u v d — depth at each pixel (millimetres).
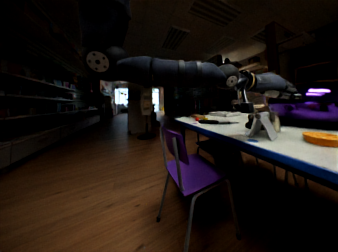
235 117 862
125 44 3925
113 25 209
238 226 573
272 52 2147
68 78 3028
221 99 3251
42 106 1867
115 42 252
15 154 1313
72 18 2694
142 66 238
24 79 1649
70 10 2470
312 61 1939
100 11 192
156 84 266
